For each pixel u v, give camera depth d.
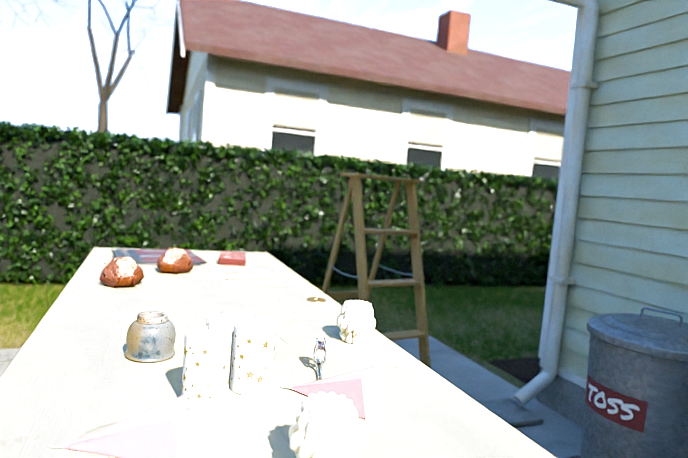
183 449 0.611
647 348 1.636
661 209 2.161
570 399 2.556
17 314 3.447
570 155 2.533
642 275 2.223
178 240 4.801
